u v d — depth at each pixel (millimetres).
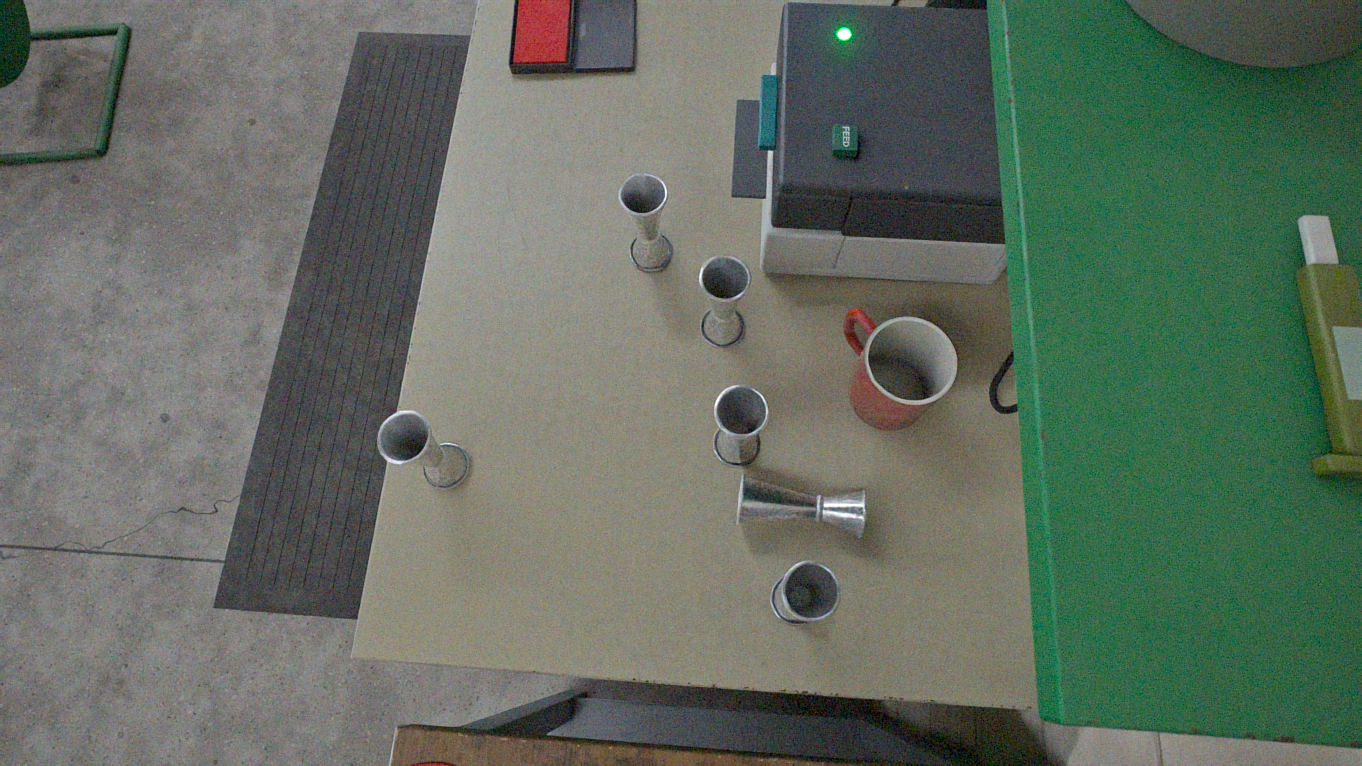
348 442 1698
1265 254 281
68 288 1851
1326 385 260
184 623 1593
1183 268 280
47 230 1905
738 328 770
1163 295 277
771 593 697
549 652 688
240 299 1831
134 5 2131
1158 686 235
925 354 720
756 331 782
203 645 1578
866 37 692
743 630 690
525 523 725
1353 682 234
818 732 1340
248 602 1598
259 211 1908
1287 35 291
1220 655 238
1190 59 310
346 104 1997
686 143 856
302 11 2110
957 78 676
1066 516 252
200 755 1511
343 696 1540
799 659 681
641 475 737
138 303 1834
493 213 833
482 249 820
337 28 2088
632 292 799
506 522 726
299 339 1779
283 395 1736
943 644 682
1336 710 232
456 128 870
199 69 2055
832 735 1338
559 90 883
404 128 1962
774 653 683
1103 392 266
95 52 2081
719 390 763
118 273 1861
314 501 1656
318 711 1532
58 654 1579
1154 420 262
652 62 893
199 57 2068
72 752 1519
